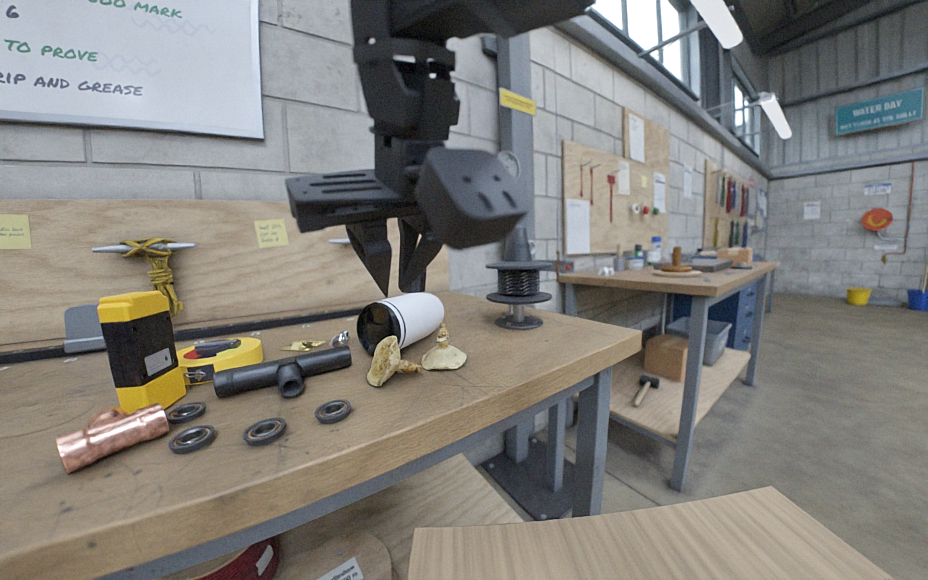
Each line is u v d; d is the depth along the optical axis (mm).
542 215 1385
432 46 139
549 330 513
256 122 722
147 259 583
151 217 607
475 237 131
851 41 3625
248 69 697
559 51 1364
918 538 691
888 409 1313
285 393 295
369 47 138
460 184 124
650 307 2161
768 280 4888
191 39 622
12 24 446
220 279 695
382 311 409
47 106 493
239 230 709
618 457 1284
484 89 1140
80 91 521
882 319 2815
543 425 1538
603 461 527
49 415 242
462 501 850
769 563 221
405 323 408
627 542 267
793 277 4570
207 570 479
